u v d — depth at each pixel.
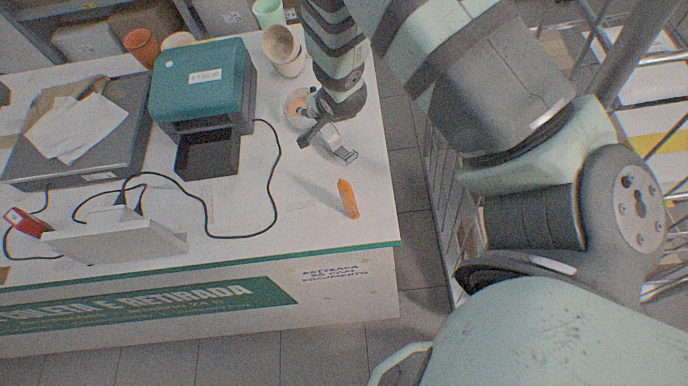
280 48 0.920
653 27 0.275
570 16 2.141
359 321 1.509
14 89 1.089
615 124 0.814
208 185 0.831
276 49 0.916
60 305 0.986
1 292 0.808
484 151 0.266
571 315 0.201
